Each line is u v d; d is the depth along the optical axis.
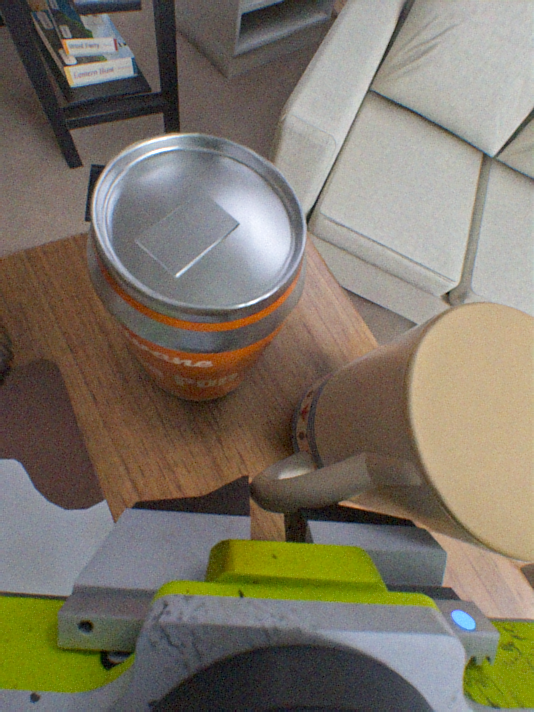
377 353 0.120
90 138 1.317
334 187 0.947
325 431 0.139
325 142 0.730
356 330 0.221
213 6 1.393
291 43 1.718
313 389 0.178
